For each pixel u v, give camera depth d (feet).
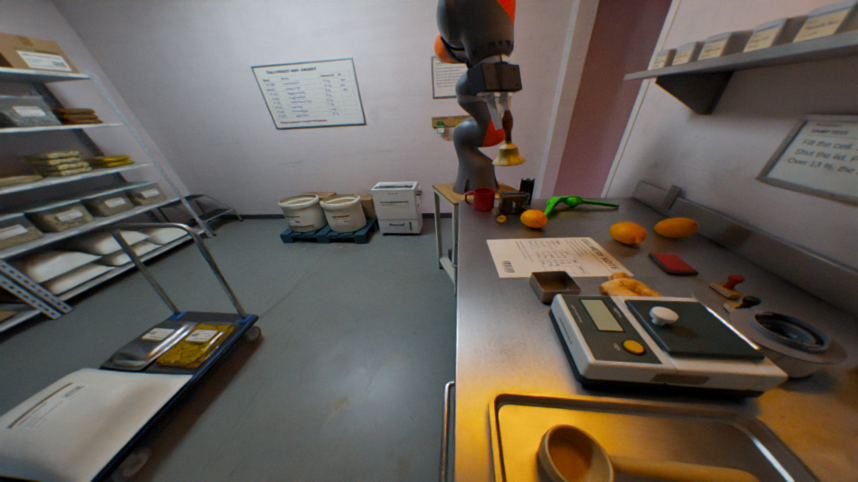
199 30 6.590
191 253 7.871
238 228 9.469
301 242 8.134
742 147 2.208
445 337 4.472
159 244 7.709
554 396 1.158
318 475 2.858
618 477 0.949
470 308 1.784
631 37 5.798
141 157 8.337
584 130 7.056
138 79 7.483
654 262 2.151
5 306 5.390
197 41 6.743
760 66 1.925
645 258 2.211
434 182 8.476
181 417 3.503
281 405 3.574
